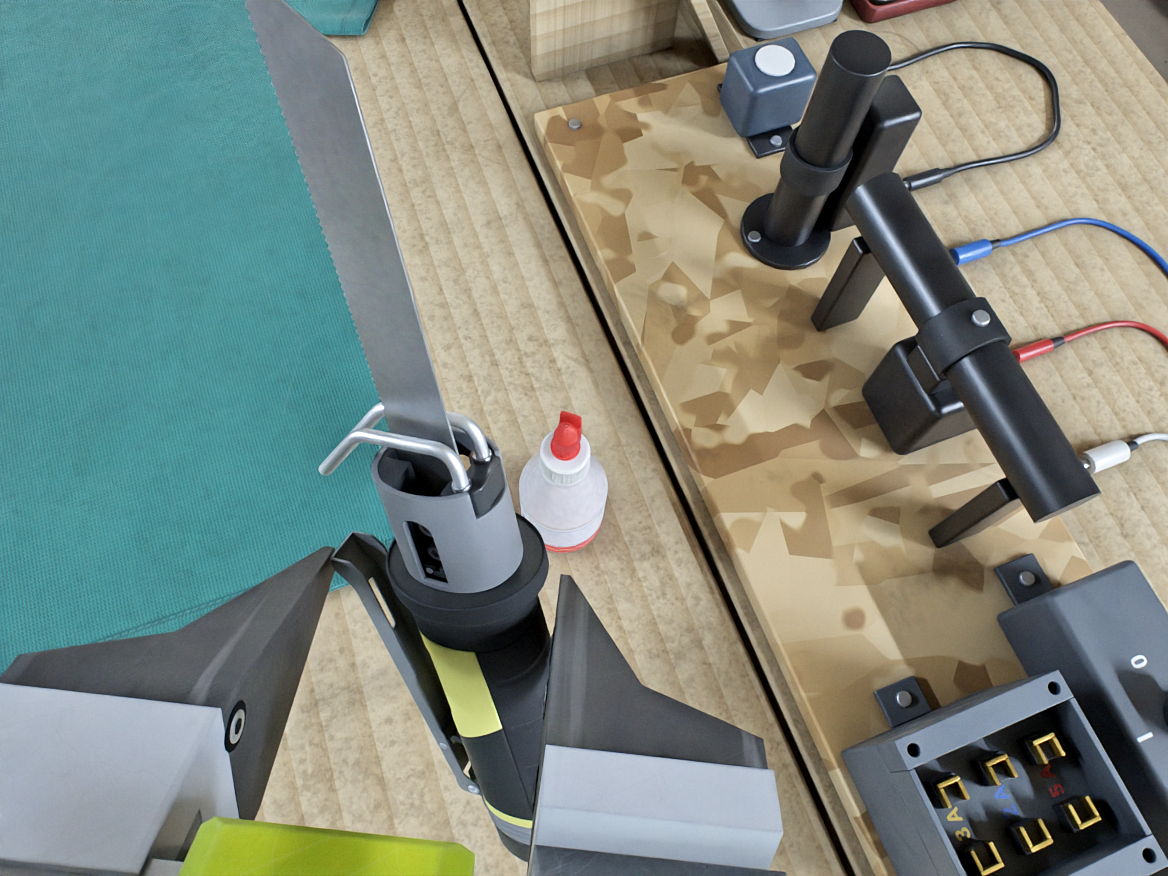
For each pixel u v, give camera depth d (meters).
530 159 0.627
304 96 0.122
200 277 0.558
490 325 0.559
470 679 0.188
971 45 0.671
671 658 0.482
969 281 0.589
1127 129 0.649
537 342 0.556
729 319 0.548
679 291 0.555
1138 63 0.676
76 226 0.569
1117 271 0.598
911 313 0.442
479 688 0.190
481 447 0.161
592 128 0.603
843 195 0.533
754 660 0.495
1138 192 0.626
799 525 0.497
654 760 0.140
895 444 0.506
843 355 0.542
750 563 0.487
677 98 0.617
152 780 0.127
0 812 0.120
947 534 0.478
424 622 0.181
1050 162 0.633
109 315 0.544
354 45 0.647
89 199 0.578
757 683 0.479
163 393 0.525
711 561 0.514
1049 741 0.393
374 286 0.140
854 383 0.534
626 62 0.653
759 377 0.533
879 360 0.541
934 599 0.483
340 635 0.479
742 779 0.139
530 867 0.142
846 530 0.497
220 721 0.139
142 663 0.147
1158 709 0.410
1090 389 0.561
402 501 0.158
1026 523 0.503
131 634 0.469
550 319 0.563
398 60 0.643
